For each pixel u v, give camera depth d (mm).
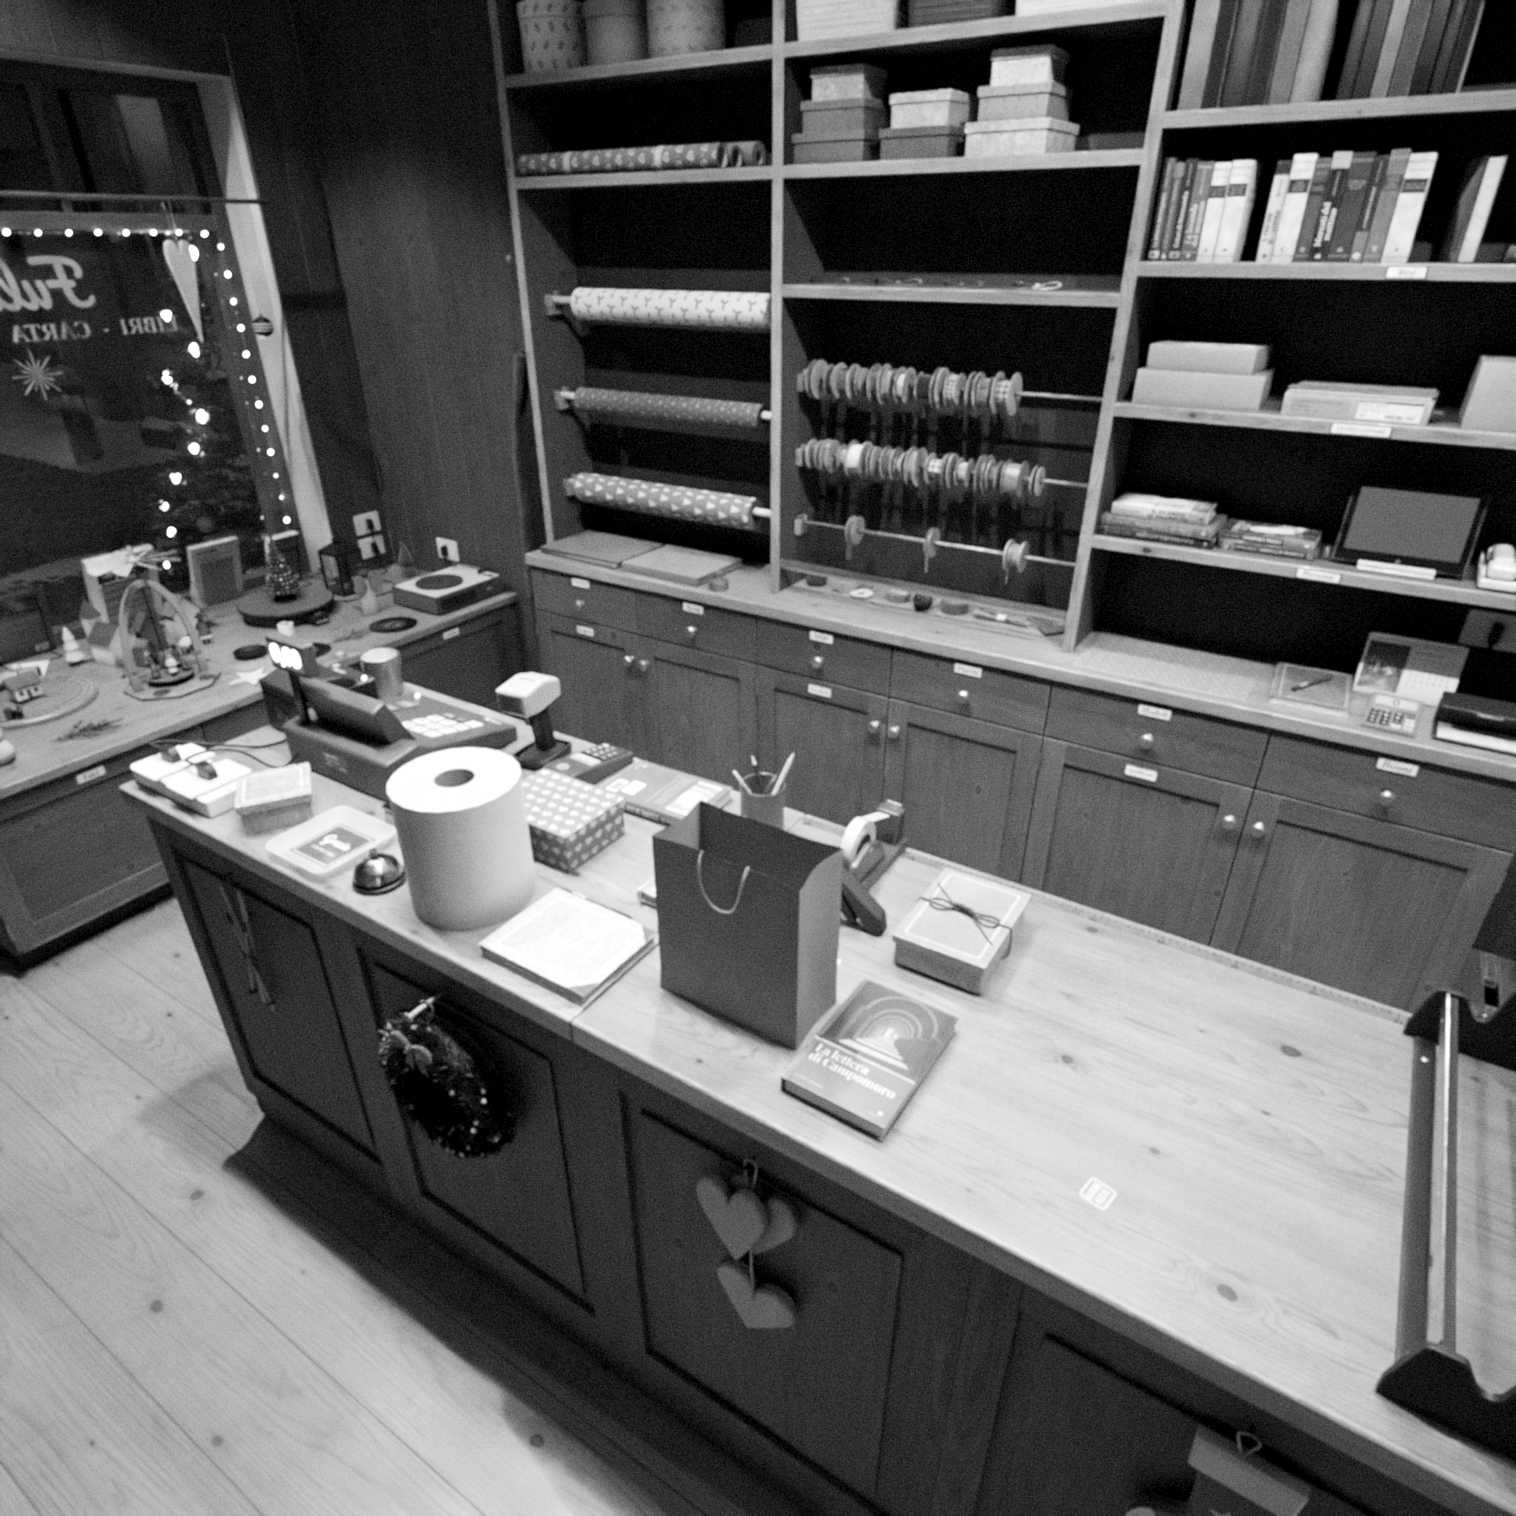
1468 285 1909
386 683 2128
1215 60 1819
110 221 3159
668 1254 1430
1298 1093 1152
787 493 2746
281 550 3839
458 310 3400
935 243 2423
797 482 2777
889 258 2500
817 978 1232
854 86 2212
